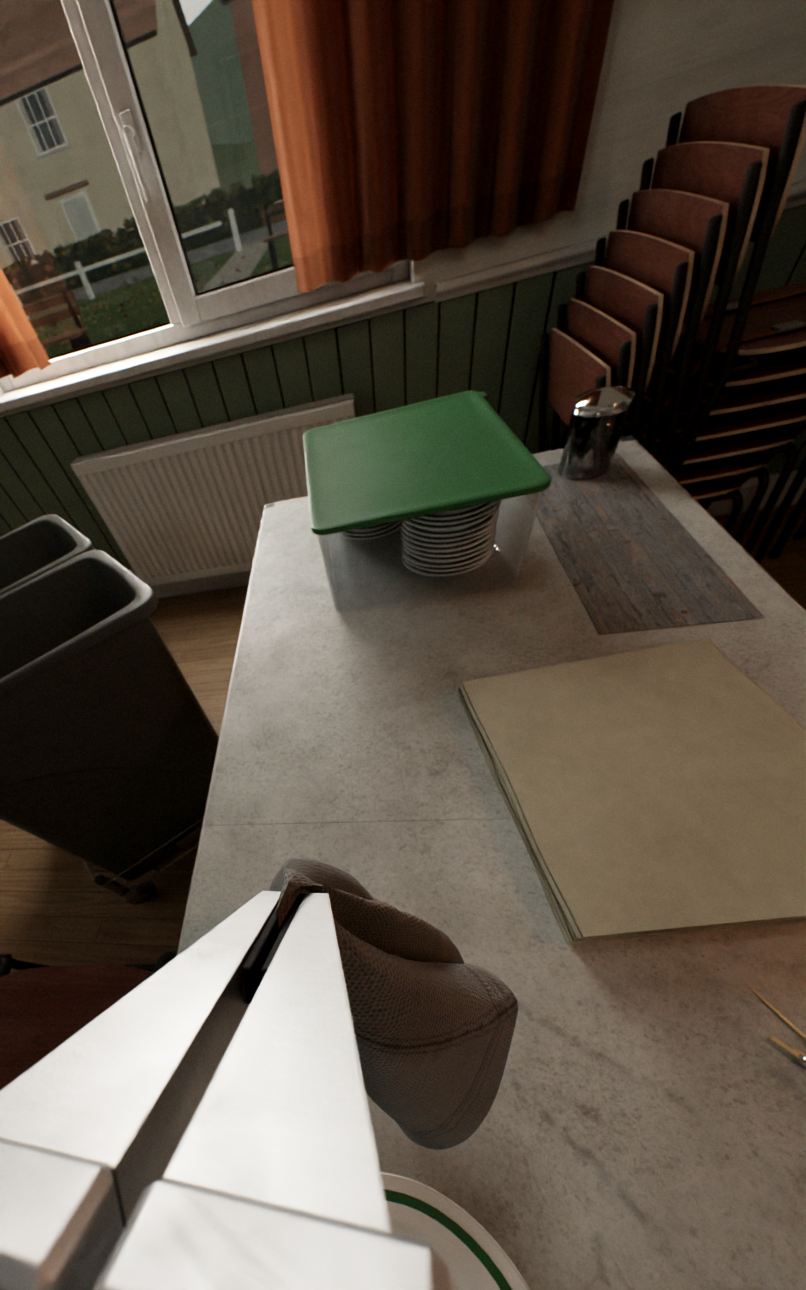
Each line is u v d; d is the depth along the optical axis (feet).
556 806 1.563
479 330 4.538
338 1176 0.168
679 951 1.332
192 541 6.419
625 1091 1.181
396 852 1.698
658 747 1.612
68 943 4.271
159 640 2.638
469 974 0.662
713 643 1.830
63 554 3.570
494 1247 1.032
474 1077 0.653
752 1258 0.983
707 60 3.244
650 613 2.116
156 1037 0.246
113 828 3.434
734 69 3.266
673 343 3.093
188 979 0.293
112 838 3.507
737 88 2.619
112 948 4.148
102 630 2.295
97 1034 0.252
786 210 3.772
